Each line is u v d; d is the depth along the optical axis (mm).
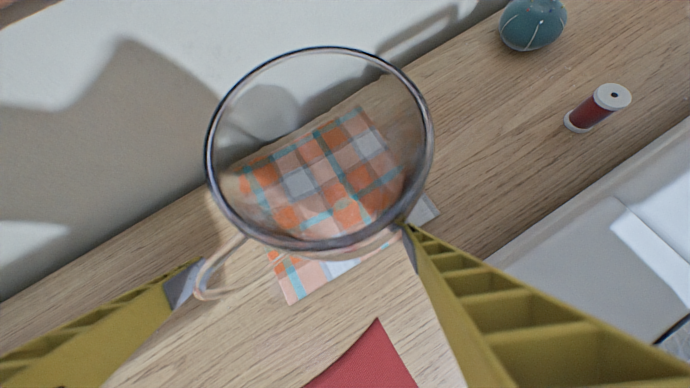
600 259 144
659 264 141
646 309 134
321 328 213
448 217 234
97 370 68
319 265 227
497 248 220
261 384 204
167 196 279
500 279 60
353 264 224
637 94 255
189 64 180
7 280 251
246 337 217
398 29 265
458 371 194
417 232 99
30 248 235
